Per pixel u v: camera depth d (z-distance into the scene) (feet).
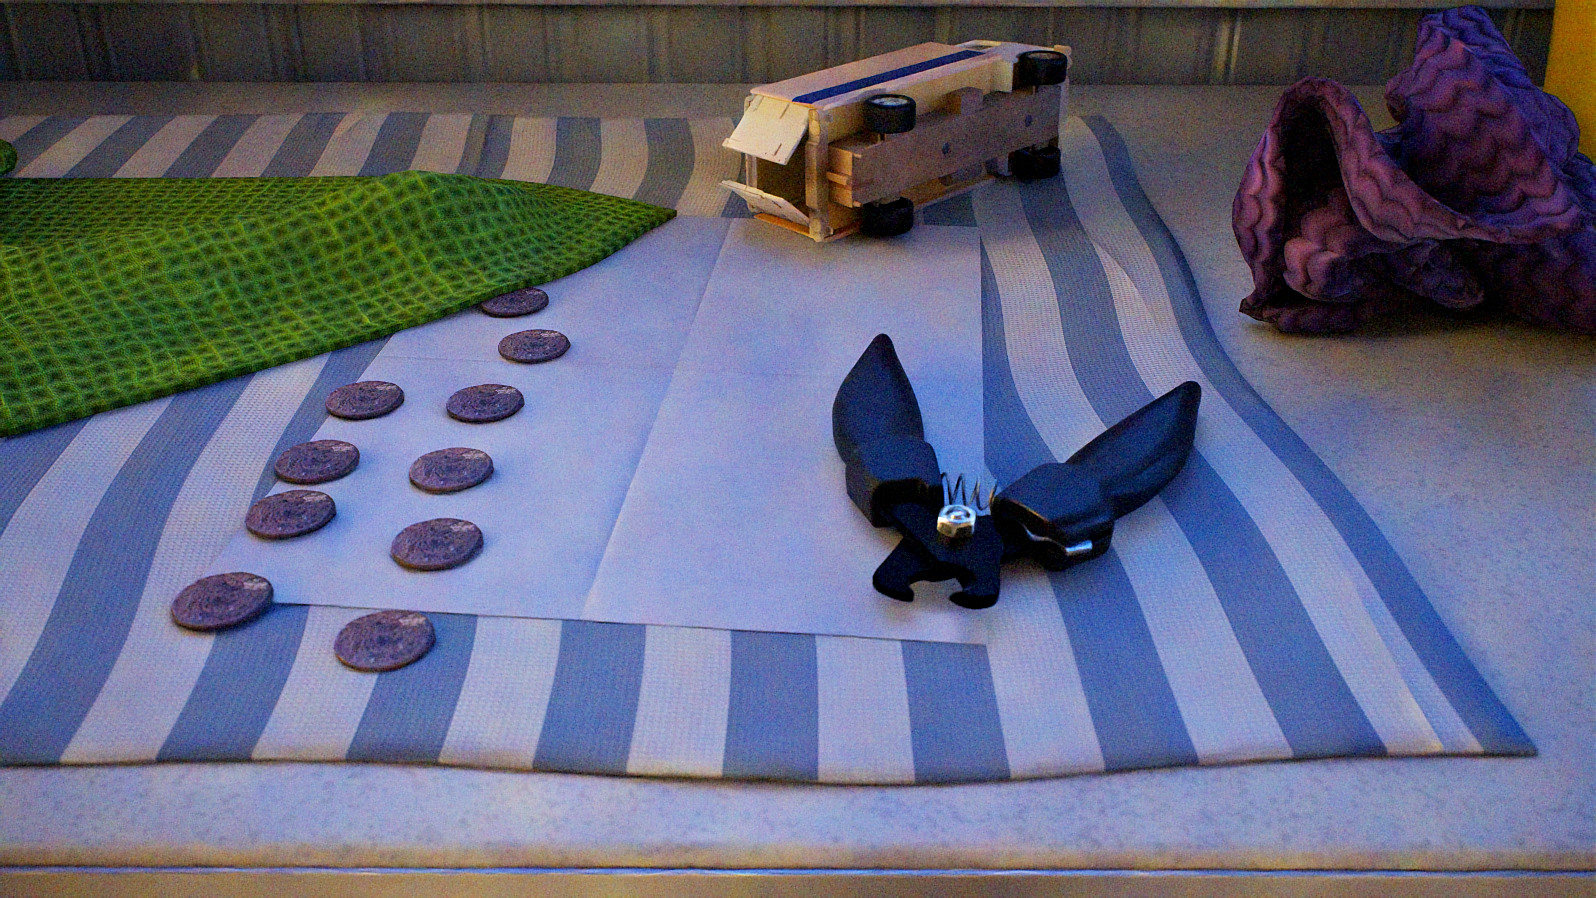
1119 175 1.845
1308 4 2.134
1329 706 0.955
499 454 1.236
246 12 2.179
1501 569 1.101
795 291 1.531
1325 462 1.237
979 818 0.873
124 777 0.901
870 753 0.914
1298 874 0.849
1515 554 1.118
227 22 2.186
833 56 2.209
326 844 0.855
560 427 1.276
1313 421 1.300
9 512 1.150
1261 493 1.184
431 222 1.537
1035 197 1.781
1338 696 0.964
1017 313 1.489
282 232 1.502
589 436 1.263
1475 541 1.134
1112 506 1.115
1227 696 0.963
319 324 1.441
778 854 0.852
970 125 1.703
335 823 0.867
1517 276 1.406
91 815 0.872
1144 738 0.927
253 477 1.205
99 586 1.071
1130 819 0.872
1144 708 0.953
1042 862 0.852
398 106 2.105
